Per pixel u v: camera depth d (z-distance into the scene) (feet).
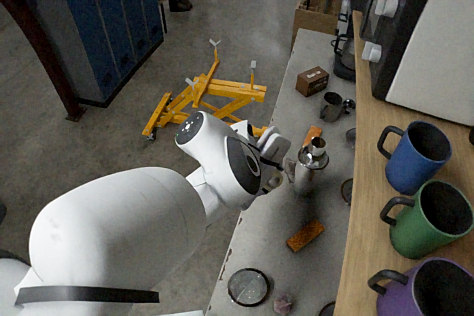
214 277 5.330
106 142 7.405
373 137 1.605
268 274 2.511
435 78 1.468
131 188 0.713
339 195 3.009
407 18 1.275
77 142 7.418
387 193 1.373
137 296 0.583
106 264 0.535
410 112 1.749
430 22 1.244
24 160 7.024
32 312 0.495
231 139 1.643
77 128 7.749
